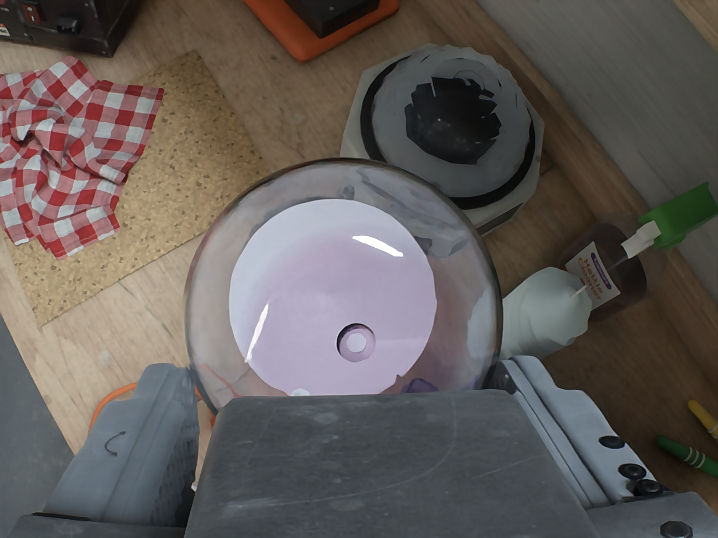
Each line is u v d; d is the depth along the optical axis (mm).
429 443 58
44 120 628
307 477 52
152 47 730
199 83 718
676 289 661
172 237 663
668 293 677
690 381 684
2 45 712
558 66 668
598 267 612
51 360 615
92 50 695
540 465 54
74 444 594
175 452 135
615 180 665
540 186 730
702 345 666
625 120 624
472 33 729
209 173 688
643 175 646
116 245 654
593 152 671
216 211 677
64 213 648
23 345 615
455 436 59
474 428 60
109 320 634
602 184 683
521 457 55
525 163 623
